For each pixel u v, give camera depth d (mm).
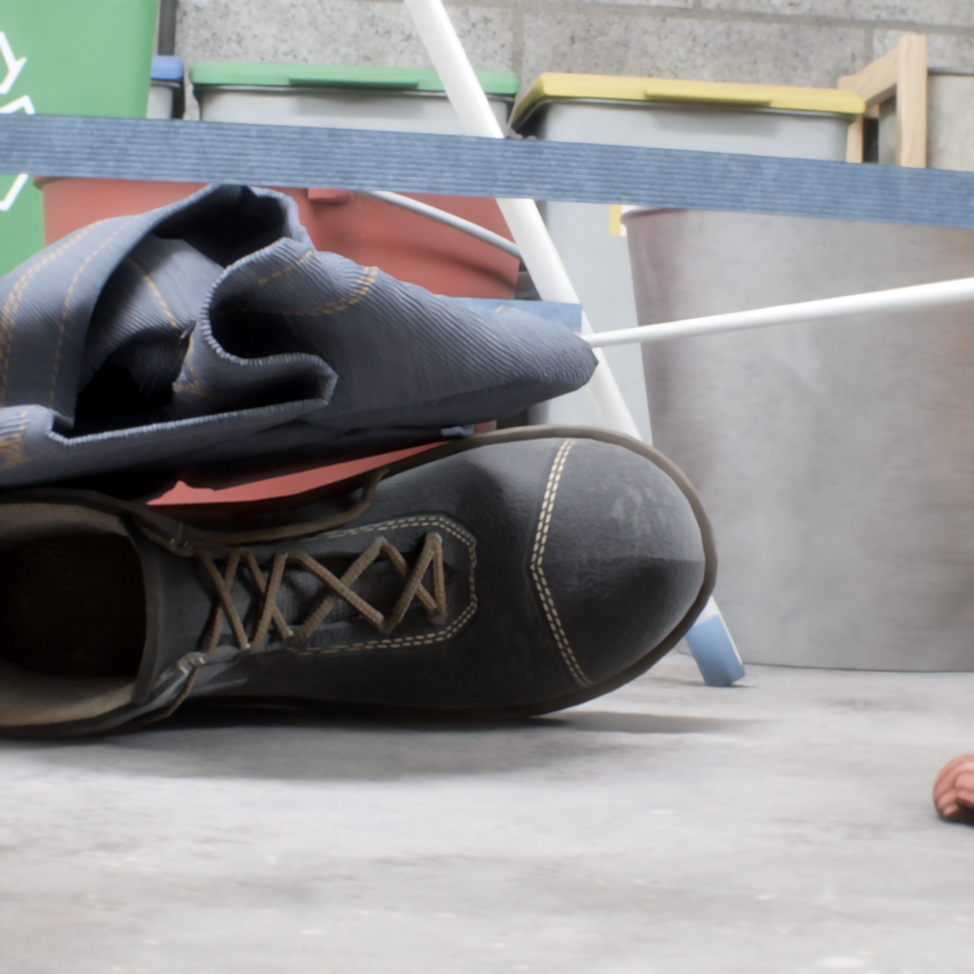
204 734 960
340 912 596
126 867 646
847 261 1341
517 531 1009
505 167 600
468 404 912
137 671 1047
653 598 1010
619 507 1010
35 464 842
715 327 1011
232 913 588
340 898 615
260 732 976
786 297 1356
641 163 607
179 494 1468
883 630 1368
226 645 944
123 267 872
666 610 1016
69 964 519
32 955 526
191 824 727
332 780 841
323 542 984
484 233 1479
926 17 3246
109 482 970
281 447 952
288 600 973
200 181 585
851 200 618
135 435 805
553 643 1013
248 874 645
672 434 1432
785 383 1363
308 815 756
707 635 1241
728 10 3228
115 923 568
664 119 2805
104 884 619
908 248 1335
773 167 614
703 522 1038
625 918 601
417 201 1469
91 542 1049
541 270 1225
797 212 615
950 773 784
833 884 658
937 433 1352
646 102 2794
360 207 1453
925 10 3246
